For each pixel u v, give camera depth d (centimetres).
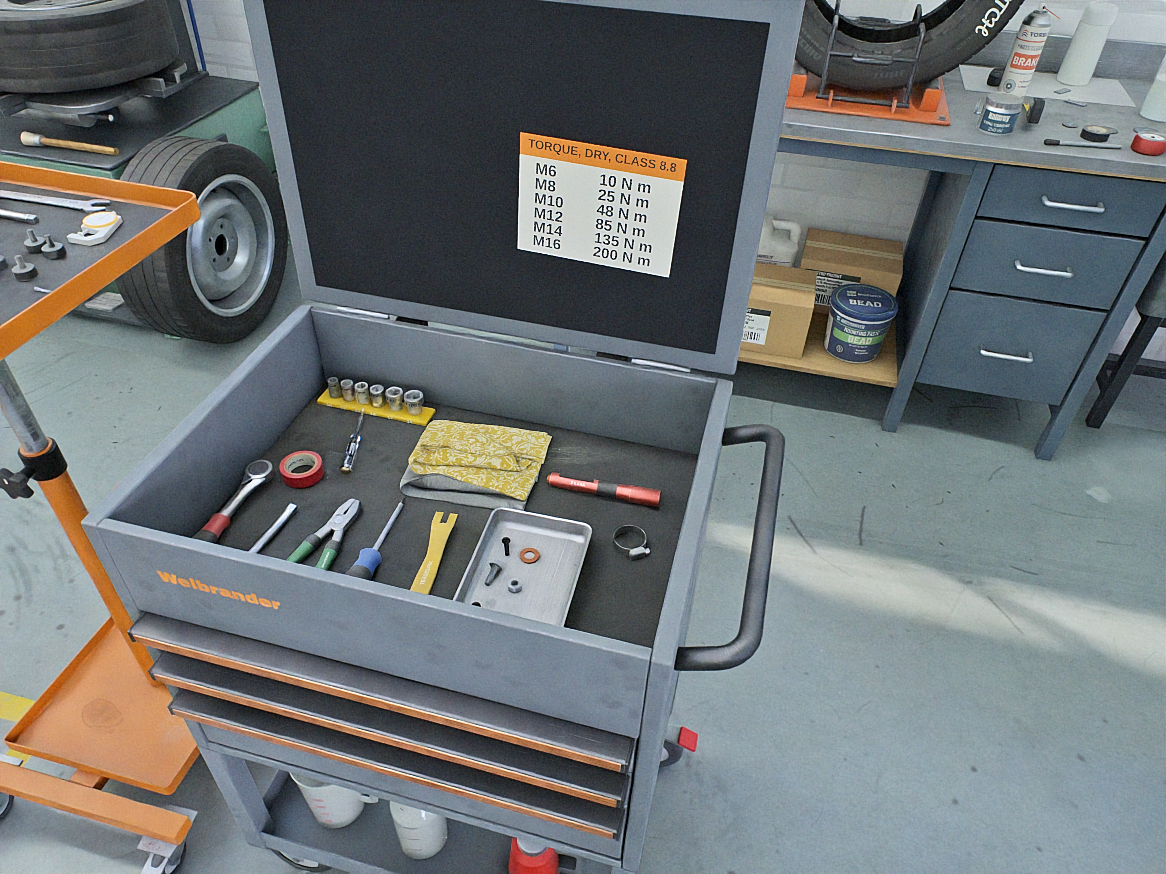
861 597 200.8
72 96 240.7
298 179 109.7
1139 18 224.3
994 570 208.5
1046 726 176.1
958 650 190.0
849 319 236.4
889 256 258.8
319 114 103.3
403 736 94.4
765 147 91.8
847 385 266.1
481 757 92.7
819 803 162.0
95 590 196.2
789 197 278.8
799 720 175.3
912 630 193.8
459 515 108.1
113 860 150.7
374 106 100.7
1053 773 168.2
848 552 211.7
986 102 193.4
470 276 111.8
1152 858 156.3
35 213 121.2
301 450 116.8
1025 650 190.6
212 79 295.2
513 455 113.1
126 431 239.5
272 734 102.6
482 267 110.4
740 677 182.8
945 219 233.2
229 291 265.2
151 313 246.1
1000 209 201.6
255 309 277.3
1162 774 168.9
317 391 127.4
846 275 255.7
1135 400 264.1
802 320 237.8
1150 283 223.5
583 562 102.6
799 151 204.6
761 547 90.4
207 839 153.8
